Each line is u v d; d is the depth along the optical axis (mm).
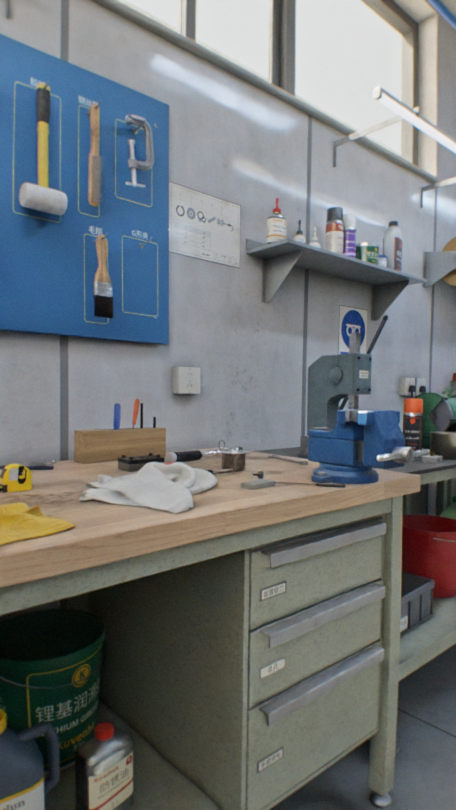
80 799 929
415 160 2759
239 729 949
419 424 1852
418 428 1851
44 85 1289
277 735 1003
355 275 2177
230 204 1796
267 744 985
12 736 846
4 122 1270
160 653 1138
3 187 1276
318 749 1090
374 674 1218
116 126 1469
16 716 1052
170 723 1114
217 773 998
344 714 1146
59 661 1055
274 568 980
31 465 1218
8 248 1290
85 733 1123
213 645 1001
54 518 751
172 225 1642
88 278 1429
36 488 1014
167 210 1590
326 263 1979
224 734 980
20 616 1243
